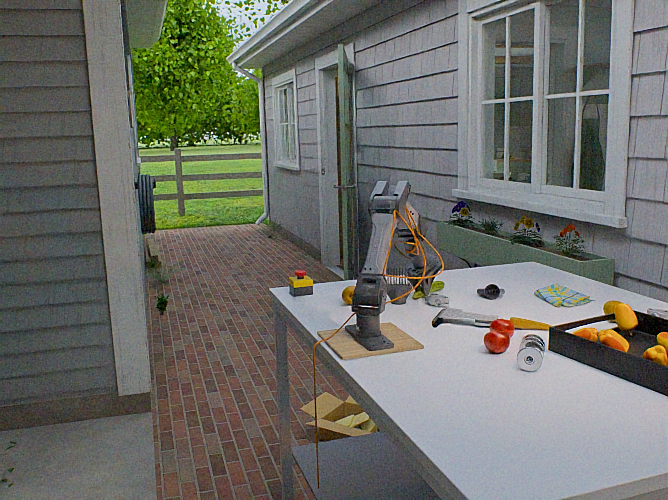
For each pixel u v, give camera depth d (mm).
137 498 2528
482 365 1512
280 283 6106
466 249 3427
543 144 3105
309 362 3994
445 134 3943
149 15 6599
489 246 3193
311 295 2204
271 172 9285
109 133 3044
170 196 11161
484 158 3629
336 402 3131
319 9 5005
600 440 1132
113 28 2971
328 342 1678
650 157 2350
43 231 3038
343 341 1683
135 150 6504
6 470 2758
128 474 2711
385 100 4833
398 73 4559
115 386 3273
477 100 3603
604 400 1297
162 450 2916
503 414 1250
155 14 6557
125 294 3191
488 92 3504
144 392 3301
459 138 3724
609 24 4899
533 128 3110
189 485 2617
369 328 1668
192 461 2811
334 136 6629
